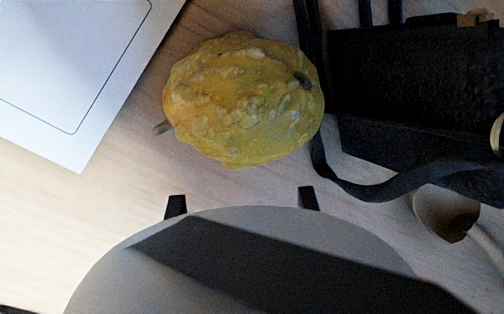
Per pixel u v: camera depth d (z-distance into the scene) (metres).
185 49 0.224
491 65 0.154
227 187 0.249
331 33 0.246
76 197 0.219
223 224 0.074
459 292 0.343
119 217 0.229
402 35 0.193
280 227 0.076
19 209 0.210
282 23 0.241
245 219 0.079
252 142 0.179
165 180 0.234
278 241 0.063
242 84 0.172
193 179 0.240
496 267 0.332
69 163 0.204
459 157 0.161
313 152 0.261
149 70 0.219
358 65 0.225
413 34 0.187
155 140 0.228
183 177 0.238
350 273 0.050
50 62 0.192
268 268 0.056
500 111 0.157
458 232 0.309
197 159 0.239
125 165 0.225
